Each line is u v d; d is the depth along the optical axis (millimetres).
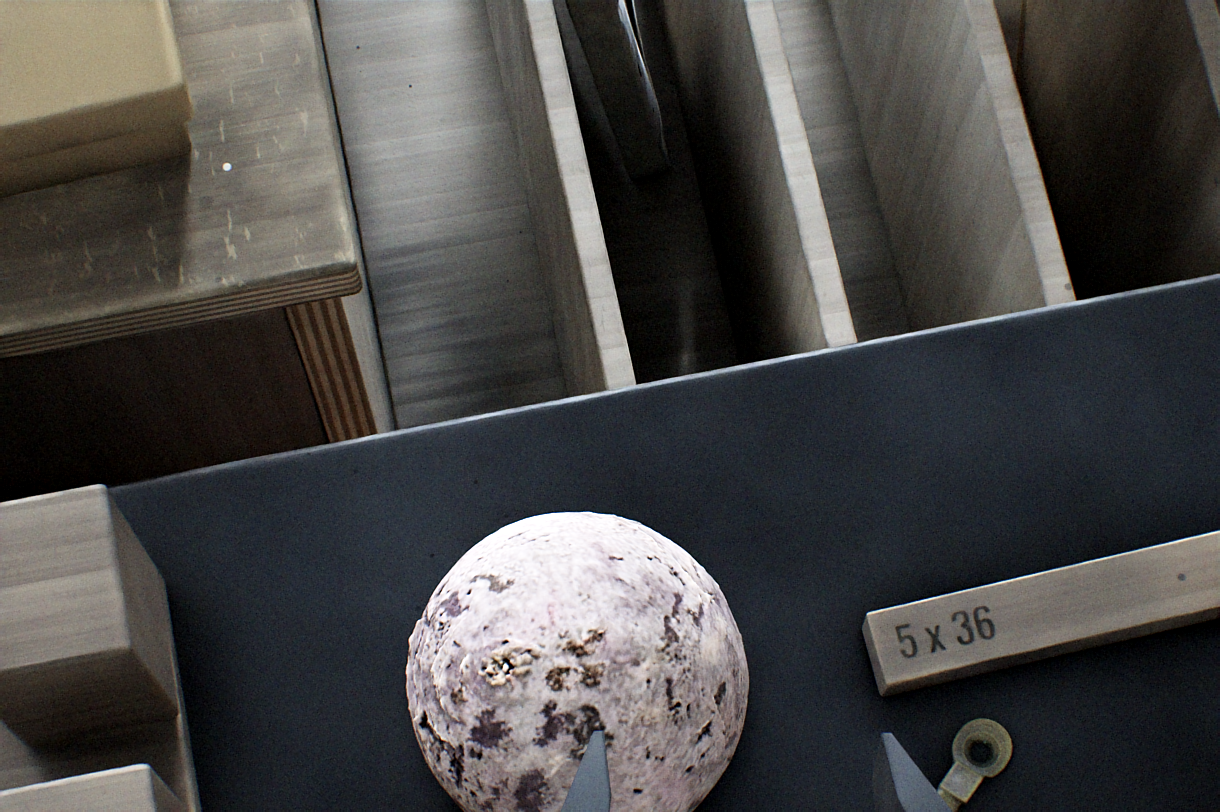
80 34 764
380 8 1421
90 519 679
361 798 754
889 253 1381
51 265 801
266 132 814
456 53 1414
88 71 760
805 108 1405
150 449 955
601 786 405
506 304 1372
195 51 822
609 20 1212
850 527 778
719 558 775
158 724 746
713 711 701
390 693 763
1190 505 780
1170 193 1173
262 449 980
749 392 790
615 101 1295
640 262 1379
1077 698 763
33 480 962
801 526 778
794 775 756
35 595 673
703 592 711
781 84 1087
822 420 787
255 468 782
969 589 756
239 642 767
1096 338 795
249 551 775
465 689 695
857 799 754
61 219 805
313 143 813
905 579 773
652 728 691
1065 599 755
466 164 1395
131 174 810
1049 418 788
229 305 809
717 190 1312
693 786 704
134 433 936
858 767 757
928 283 1293
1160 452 785
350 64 1412
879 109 1332
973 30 1095
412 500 780
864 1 1315
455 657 699
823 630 768
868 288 1375
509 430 786
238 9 826
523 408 789
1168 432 787
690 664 697
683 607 703
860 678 764
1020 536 777
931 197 1245
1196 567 758
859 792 755
